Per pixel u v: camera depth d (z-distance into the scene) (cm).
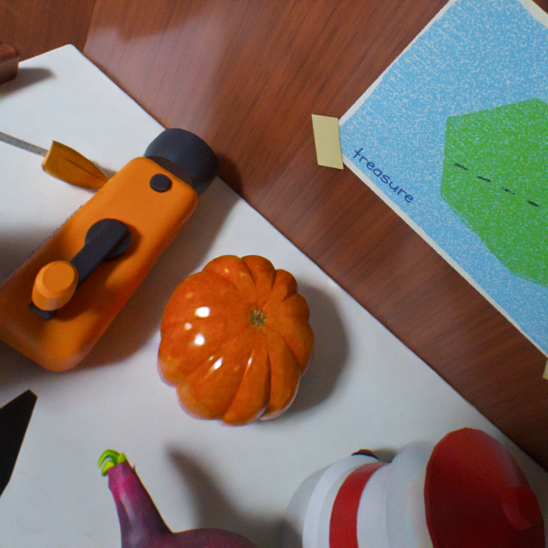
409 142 27.4
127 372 25.1
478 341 31.0
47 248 24.1
